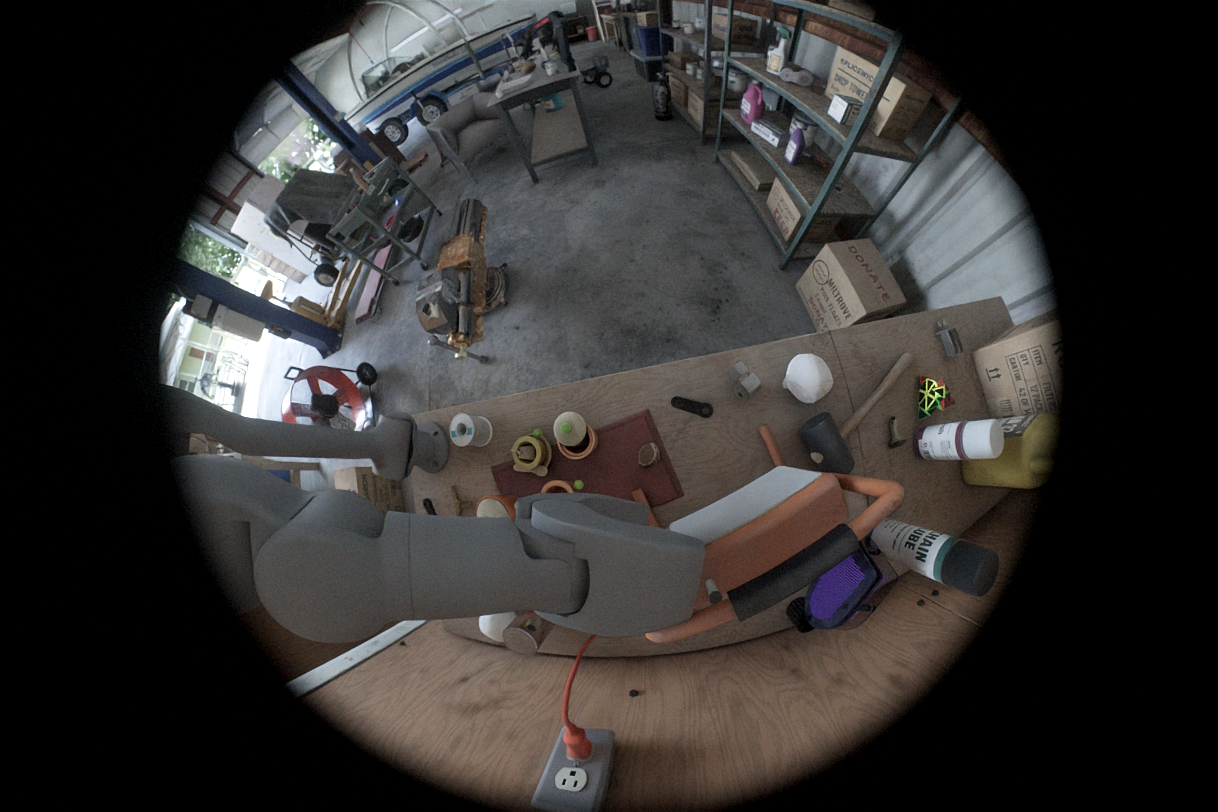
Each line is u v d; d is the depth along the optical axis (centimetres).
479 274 145.5
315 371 125.9
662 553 13.3
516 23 193.0
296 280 287.7
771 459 36.5
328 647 40.5
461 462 45.2
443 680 22.7
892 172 73.8
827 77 75.9
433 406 156.3
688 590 13.1
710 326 137.6
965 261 53.3
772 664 22.0
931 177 53.1
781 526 18.0
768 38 77.0
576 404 44.1
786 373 37.7
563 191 184.6
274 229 130.8
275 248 187.5
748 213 151.9
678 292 145.5
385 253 203.2
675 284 147.0
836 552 11.7
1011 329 22.2
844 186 91.6
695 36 103.7
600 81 231.1
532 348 152.4
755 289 138.2
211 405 8.5
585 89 251.7
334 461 167.2
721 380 41.0
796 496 19.1
